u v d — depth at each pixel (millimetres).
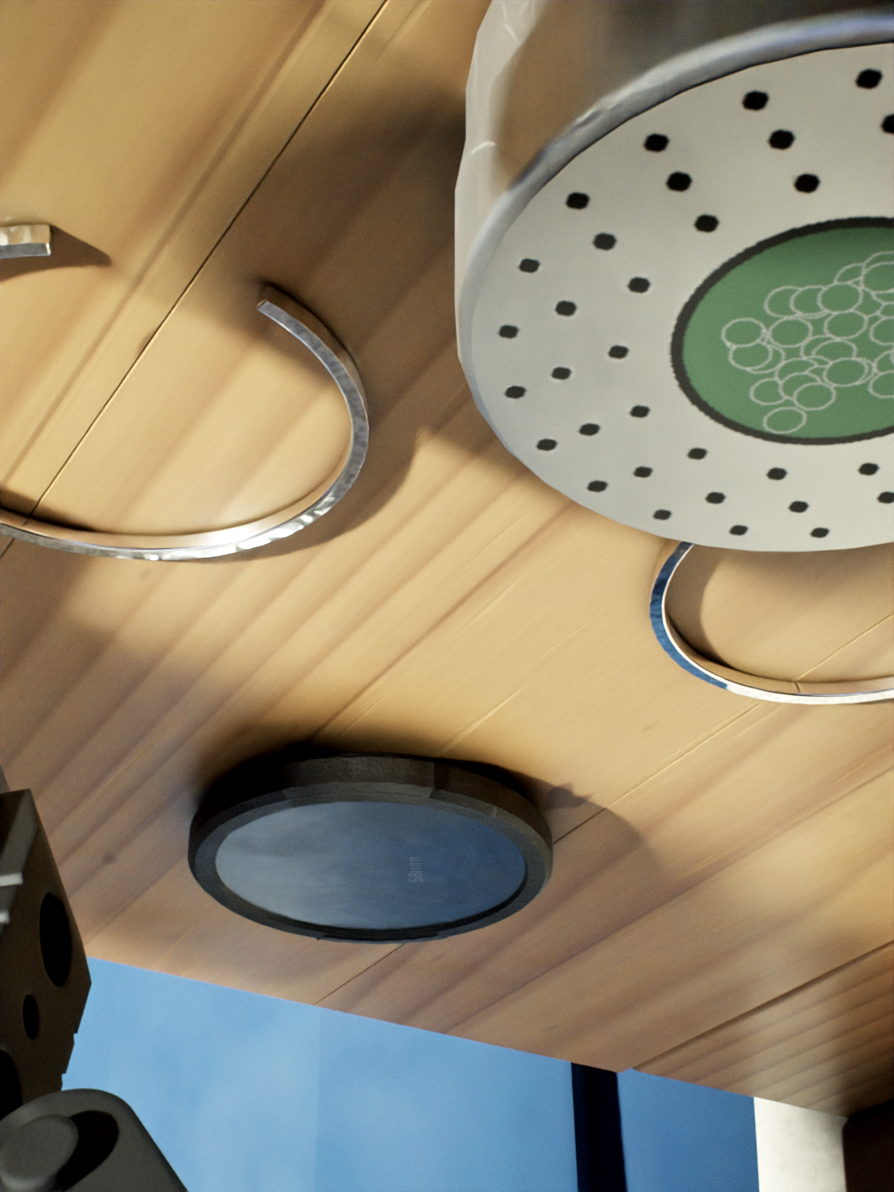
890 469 190
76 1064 676
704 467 190
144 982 650
